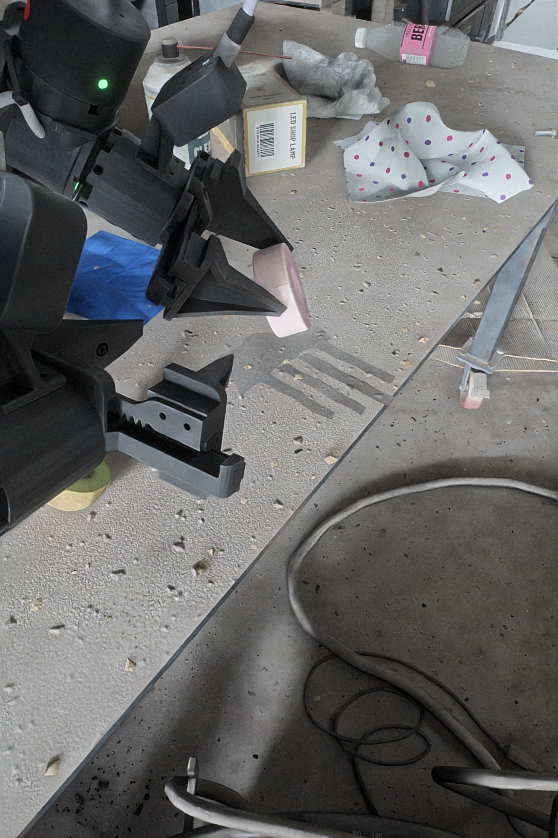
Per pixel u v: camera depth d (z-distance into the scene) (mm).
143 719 1074
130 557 368
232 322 530
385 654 1156
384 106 888
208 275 349
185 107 285
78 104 286
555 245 2198
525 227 646
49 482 197
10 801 277
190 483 214
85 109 290
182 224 362
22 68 276
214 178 388
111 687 314
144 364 492
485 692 1103
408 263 595
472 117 870
